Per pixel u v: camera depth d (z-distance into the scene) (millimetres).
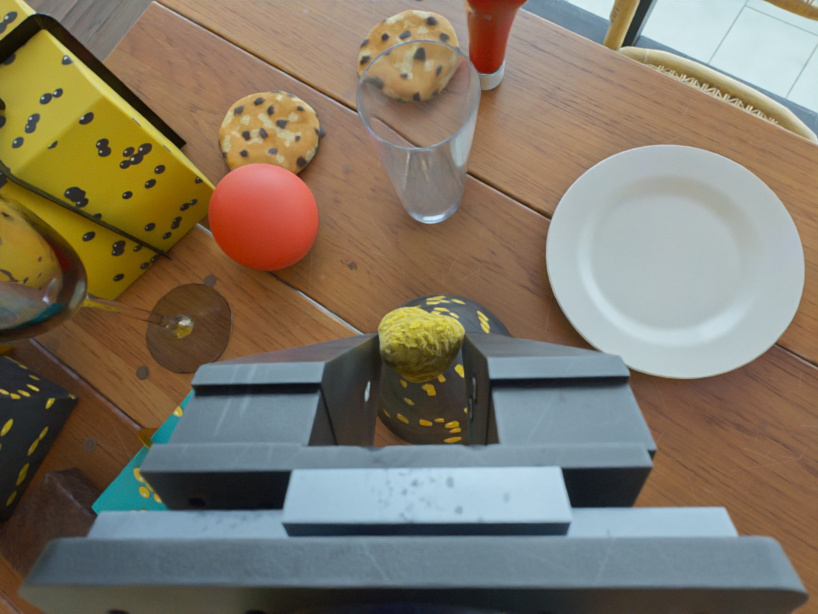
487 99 368
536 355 90
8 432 307
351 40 393
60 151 252
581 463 68
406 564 58
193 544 62
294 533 66
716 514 66
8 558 306
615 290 320
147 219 331
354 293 347
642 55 684
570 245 322
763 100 650
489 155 358
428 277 344
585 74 363
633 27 974
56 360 362
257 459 71
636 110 353
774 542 59
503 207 349
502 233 344
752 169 334
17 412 307
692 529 65
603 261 325
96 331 363
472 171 357
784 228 307
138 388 350
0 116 252
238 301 355
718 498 294
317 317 346
